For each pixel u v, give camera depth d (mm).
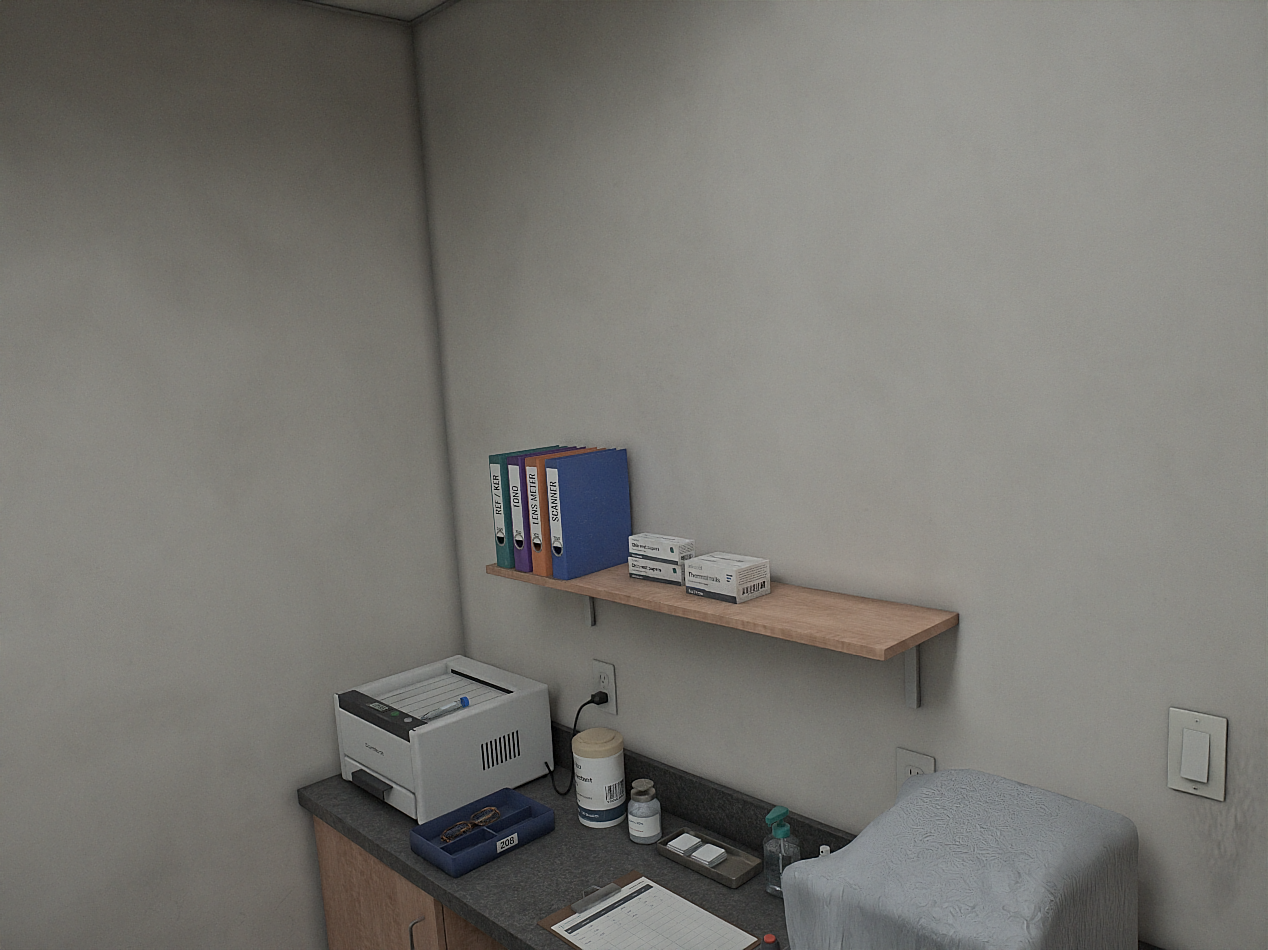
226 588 2105
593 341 2020
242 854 2159
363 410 2312
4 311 1786
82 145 1861
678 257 1815
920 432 1497
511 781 2152
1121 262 1250
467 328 2346
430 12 2254
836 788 1711
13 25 1767
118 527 1945
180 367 2014
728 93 1677
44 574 1856
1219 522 1207
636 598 1701
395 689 2322
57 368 1853
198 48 2001
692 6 1709
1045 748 1416
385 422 2355
